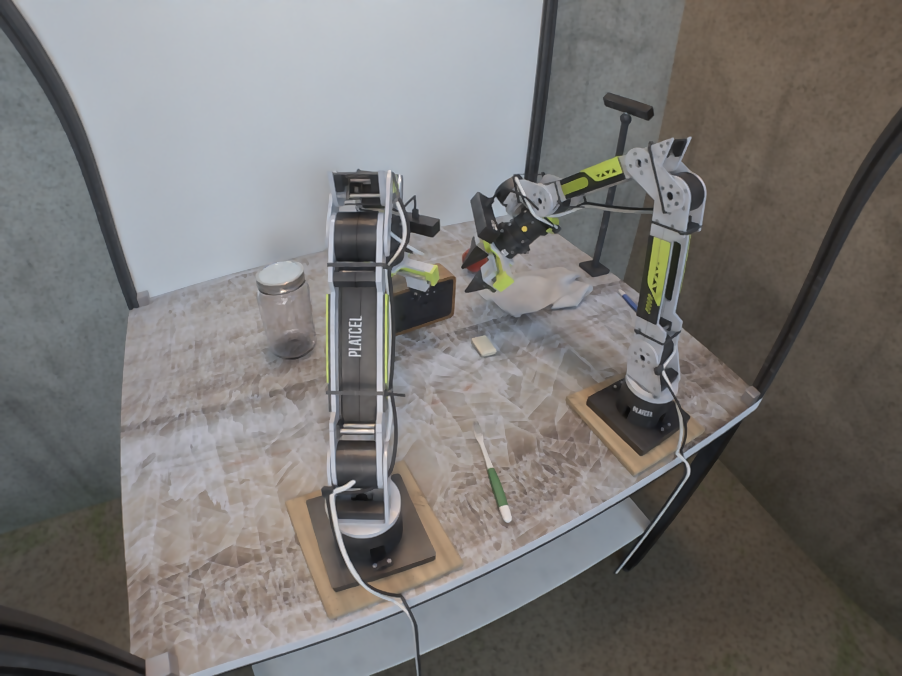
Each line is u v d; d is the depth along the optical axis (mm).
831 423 1239
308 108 957
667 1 1226
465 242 1278
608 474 723
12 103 717
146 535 575
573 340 977
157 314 978
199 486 655
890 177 931
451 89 1089
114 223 868
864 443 1140
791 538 1448
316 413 790
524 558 1202
